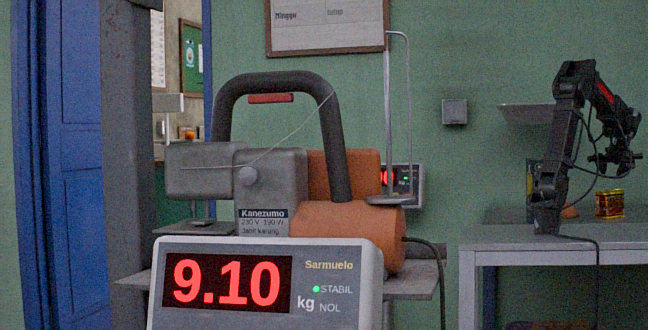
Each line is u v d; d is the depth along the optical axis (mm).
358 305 751
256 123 2707
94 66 3546
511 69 2462
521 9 2442
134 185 1050
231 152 992
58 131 3210
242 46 2705
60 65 3245
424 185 2484
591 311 2429
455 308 2553
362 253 766
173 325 797
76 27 3370
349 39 2591
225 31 2720
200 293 798
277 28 2657
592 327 2345
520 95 2459
